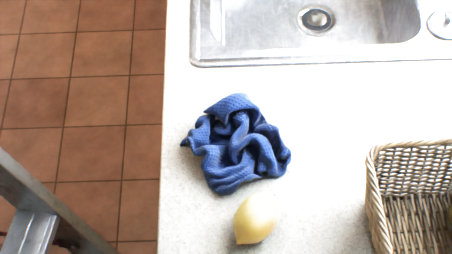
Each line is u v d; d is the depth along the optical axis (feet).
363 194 3.368
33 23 8.133
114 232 6.585
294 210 3.334
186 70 3.841
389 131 3.564
